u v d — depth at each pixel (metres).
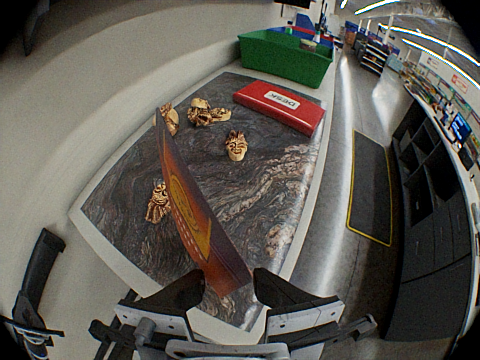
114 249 0.275
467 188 0.447
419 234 0.897
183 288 0.112
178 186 0.101
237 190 0.358
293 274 1.097
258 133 0.452
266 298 0.118
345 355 0.695
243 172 0.383
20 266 0.134
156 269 0.265
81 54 0.184
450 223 0.546
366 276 1.053
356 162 1.681
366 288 0.997
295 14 1.185
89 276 0.413
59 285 0.272
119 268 0.257
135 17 0.237
